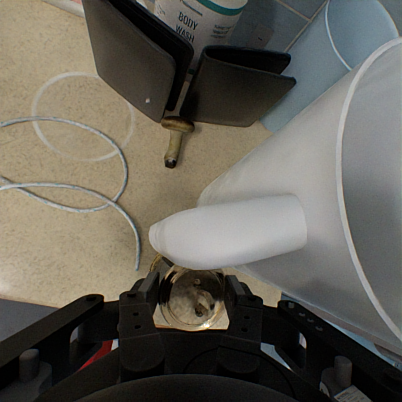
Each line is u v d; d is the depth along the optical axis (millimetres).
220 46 180
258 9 258
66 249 221
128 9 166
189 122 242
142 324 79
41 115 227
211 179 275
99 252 230
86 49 246
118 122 249
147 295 122
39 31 234
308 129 85
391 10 226
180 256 77
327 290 83
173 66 170
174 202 258
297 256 90
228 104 235
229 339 69
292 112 255
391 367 70
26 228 213
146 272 242
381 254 158
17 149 217
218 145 282
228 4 179
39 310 671
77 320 91
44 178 222
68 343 87
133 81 211
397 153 147
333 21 224
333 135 69
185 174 266
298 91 229
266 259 118
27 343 73
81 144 235
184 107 248
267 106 243
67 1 233
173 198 259
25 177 217
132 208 244
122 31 166
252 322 84
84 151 235
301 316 100
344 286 72
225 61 196
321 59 193
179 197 261
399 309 119
